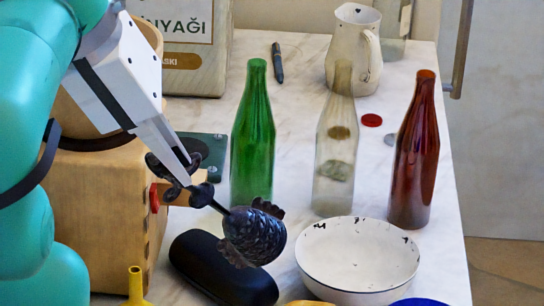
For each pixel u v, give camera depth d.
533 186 3.036
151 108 1.081
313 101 1.897
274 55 2.000
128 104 1.075
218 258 1.457
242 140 1.786
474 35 2.808
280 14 2.126
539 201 3.060
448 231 1.612
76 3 0.985
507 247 3.095
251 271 1.440
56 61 0.881
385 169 1.737
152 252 1.451
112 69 1.040
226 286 1.429
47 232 0.863
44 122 0.837
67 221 1.389
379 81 1.965
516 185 3.036
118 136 1.367
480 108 2.917
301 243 1.485
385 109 1.887
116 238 1.397
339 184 1.697
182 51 1.836
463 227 3.116
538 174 3.015
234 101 1.884
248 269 1.442
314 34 2.102
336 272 1.512
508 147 2.975
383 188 1.694
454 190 1.699
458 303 1.481
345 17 1.912
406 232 1.606
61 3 0.916
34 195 0.845
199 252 1.468
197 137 1.760
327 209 1.643
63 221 1.389
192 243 1.482
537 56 2.830
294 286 1.495
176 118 1.831
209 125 1.818
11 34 0.858
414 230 1.610
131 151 1.359
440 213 1.648
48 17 0.893
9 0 0.896
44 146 1.360
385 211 1.646
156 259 1.492
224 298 1.433
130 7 1.796
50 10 0.899
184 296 1.467
